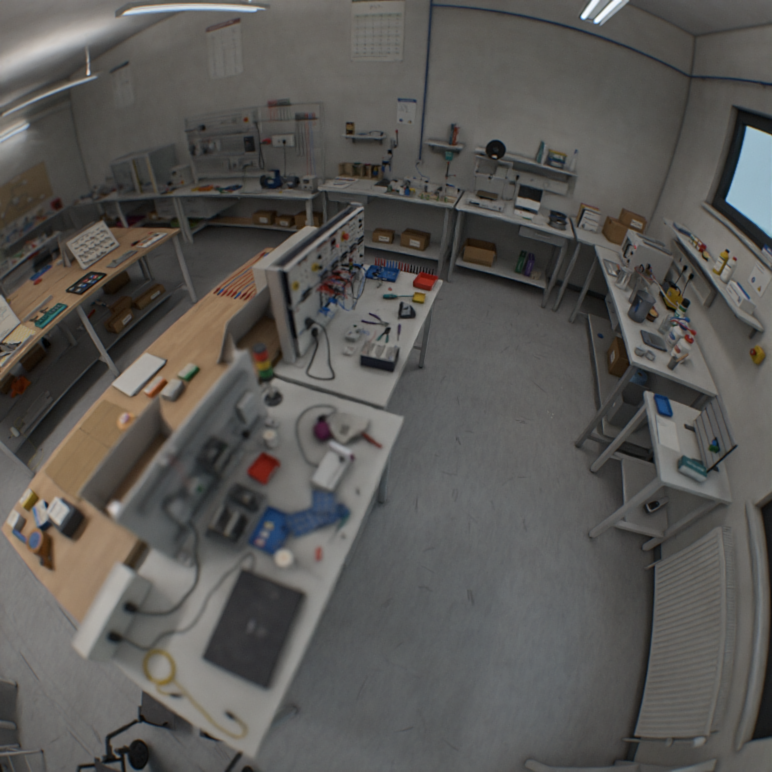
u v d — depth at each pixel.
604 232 3.036
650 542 1.798
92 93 3.414
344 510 1.234
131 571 0.914
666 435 1.502
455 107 2.905
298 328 1.610
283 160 3.960
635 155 2.508
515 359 3.014
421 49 2.509
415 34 2.389
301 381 1.669
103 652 0.748
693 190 1.989
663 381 2.359
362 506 1.269
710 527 1.387
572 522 2.030
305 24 2.497
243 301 2.003
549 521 2.040
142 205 5.180
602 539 1.942
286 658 0.913
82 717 1.044
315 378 1.680
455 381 2.809
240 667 0.859
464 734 1.266
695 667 0.918
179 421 1.414
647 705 1.074
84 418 1.398
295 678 1.450
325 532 1.199
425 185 3.509
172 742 1.113
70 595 0.880
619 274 2.231
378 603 1.731
